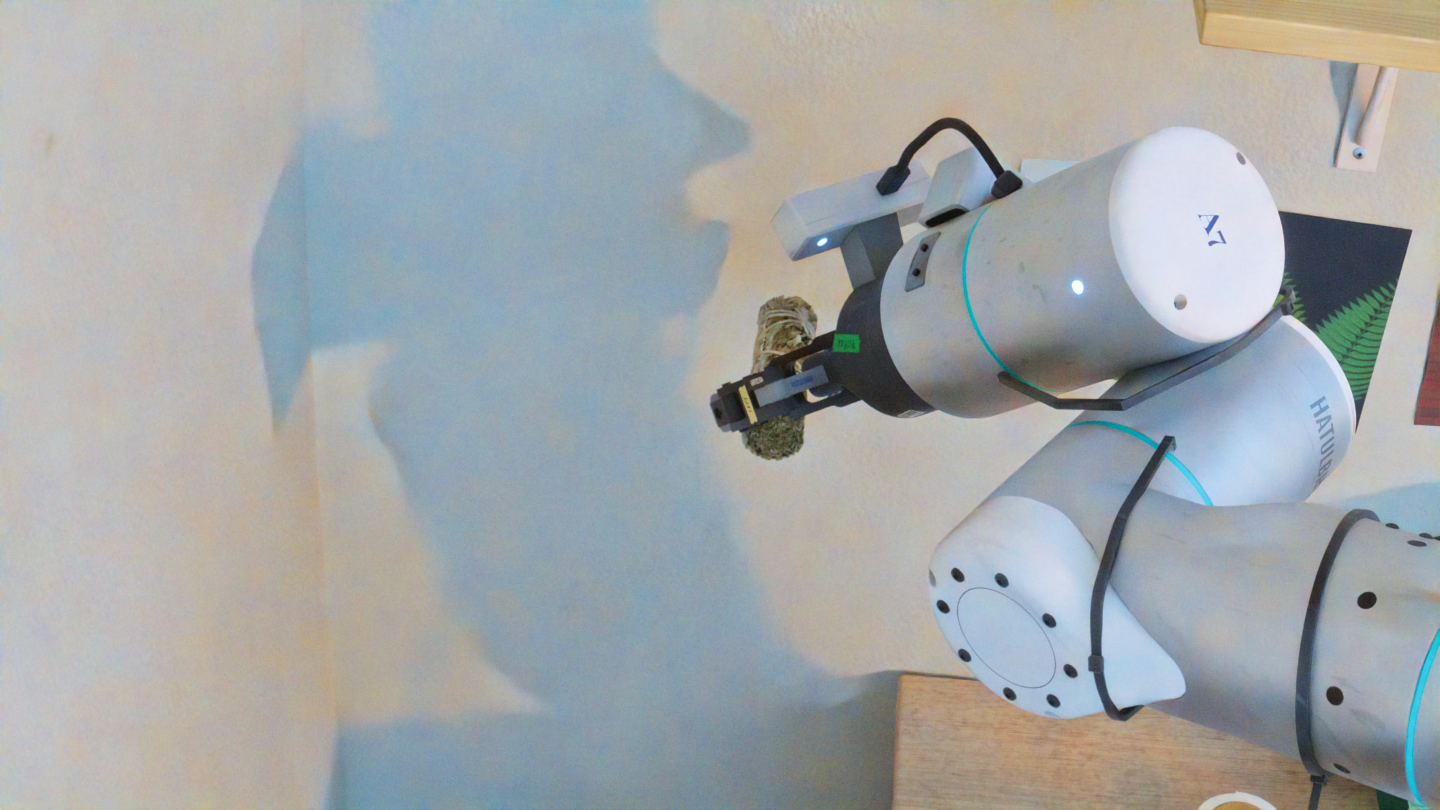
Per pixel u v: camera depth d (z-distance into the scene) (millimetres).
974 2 1326
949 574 996
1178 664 960
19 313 857
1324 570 938
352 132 1322
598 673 1544
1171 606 958
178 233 1077
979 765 1496
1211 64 1361
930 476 1488
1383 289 1449
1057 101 1363
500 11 1295
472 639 1519
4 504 853
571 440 1447
